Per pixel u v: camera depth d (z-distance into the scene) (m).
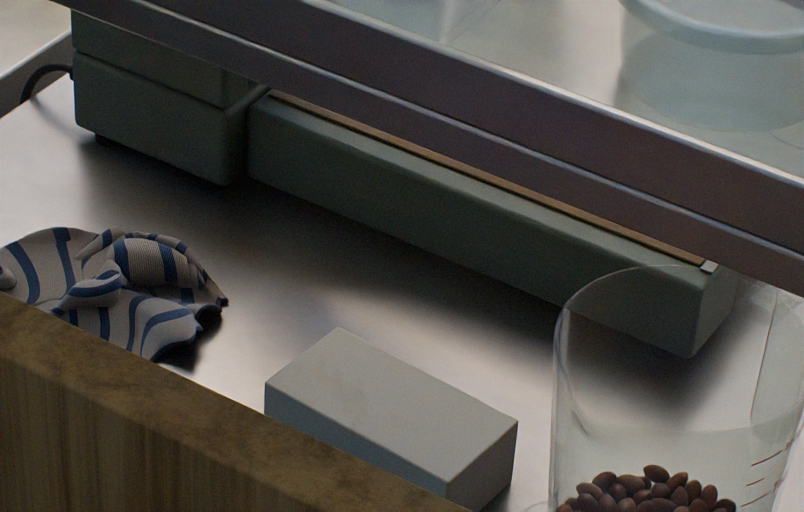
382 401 1.111
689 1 0.972
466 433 1.095
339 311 1.234
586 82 0.915
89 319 1.199
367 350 1.142
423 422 1.100
